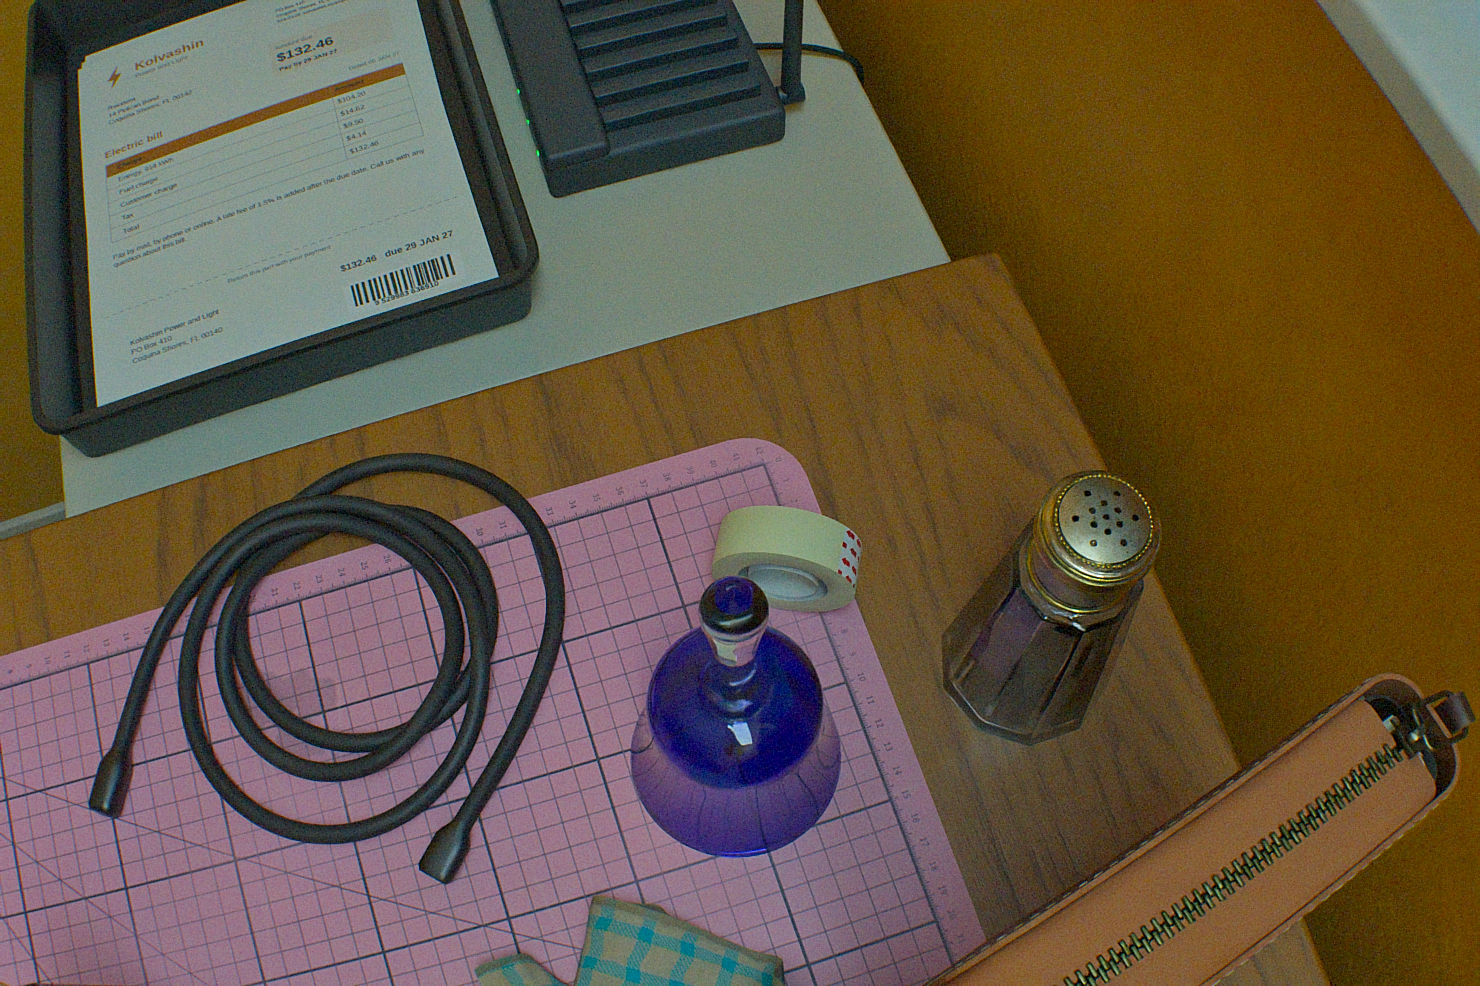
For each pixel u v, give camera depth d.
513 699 0.535
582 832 0.512
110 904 0.491
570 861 0.507
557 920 0.496
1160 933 0.305
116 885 0.495
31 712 0.525
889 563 0.565
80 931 0.485
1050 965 0.289
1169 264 0.571
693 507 0.573
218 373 0.614
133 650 0.540
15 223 0.955
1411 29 0.347
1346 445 0.474
